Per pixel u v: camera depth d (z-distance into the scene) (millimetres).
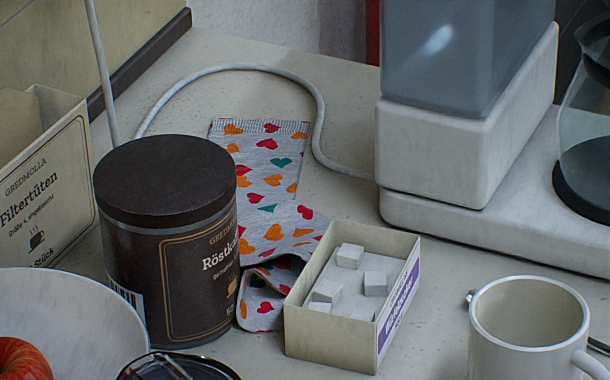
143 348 1109
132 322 1134
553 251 1258
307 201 1355
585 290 1250
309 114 1465
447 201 1278
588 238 1242
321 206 1349
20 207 1224
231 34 1716
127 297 1187
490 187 1268
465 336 1210
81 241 1317
